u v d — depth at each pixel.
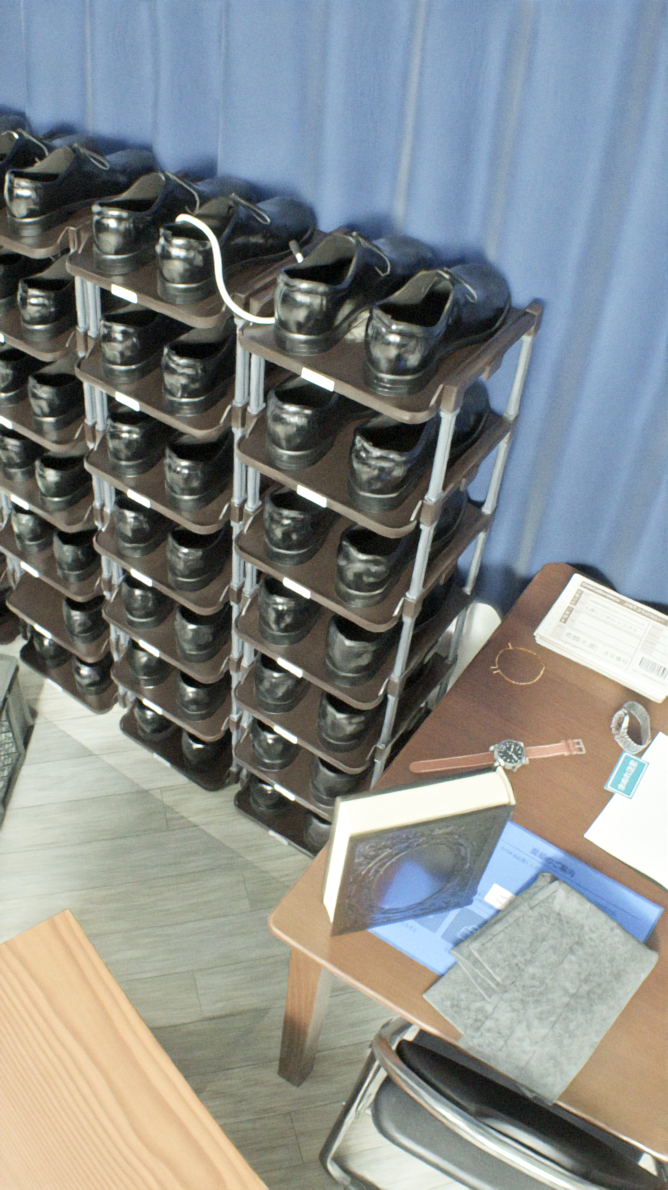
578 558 1.628
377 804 1.011
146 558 1.749
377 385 1.189
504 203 1.296
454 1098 0.983
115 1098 1.124
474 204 1.385
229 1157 1.085
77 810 2.044
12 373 1.674
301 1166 1.574
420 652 1.627
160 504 1.570
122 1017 1.202
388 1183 1.561
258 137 1.455
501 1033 1.068
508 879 1.225
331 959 1.139
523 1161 0.904
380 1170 1.577
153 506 1.579
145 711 2.078
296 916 1.174
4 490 1.842
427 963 1.140
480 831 1.042
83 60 1.589
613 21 1.077
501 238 1.328
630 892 1.221
